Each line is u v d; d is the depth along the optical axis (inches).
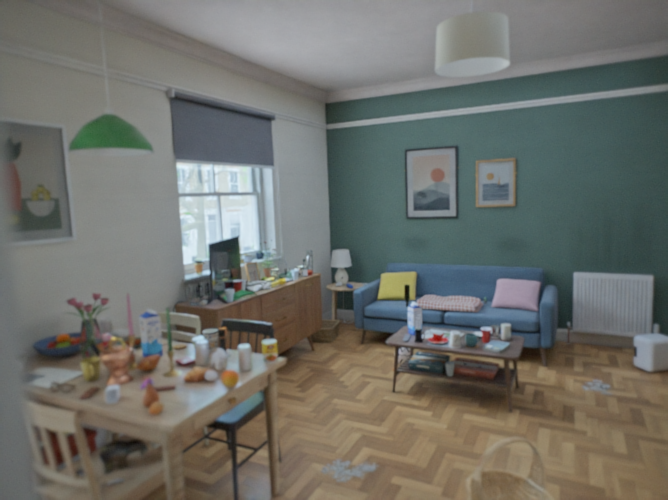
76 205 116.03
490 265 203.32
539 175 190.74
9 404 16.31
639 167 175.40
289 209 202.82
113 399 79.82
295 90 204.03
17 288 16.43
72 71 114.72
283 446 119.49
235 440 96.29
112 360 85.73
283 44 152.36
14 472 16.51
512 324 167.49
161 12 123.74
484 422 128.23
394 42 154.41
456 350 137.56
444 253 211.78
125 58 128.00
